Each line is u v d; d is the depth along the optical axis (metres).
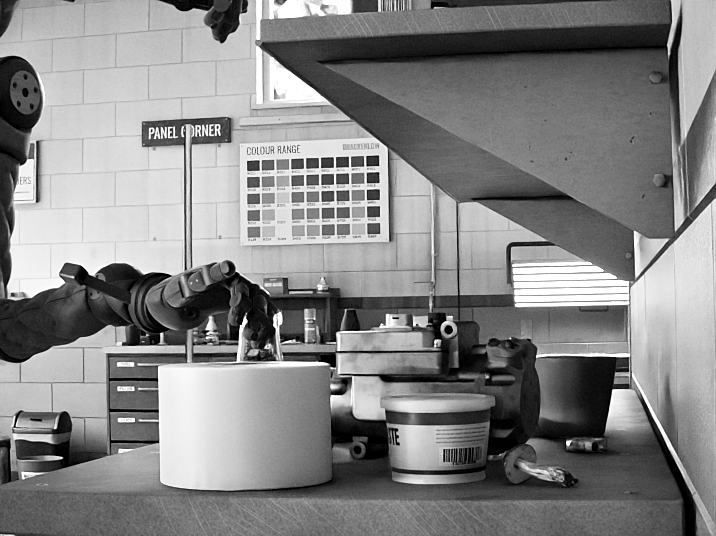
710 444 0.835
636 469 1.156
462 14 1.024
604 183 1.080
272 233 7.548
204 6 1.242
